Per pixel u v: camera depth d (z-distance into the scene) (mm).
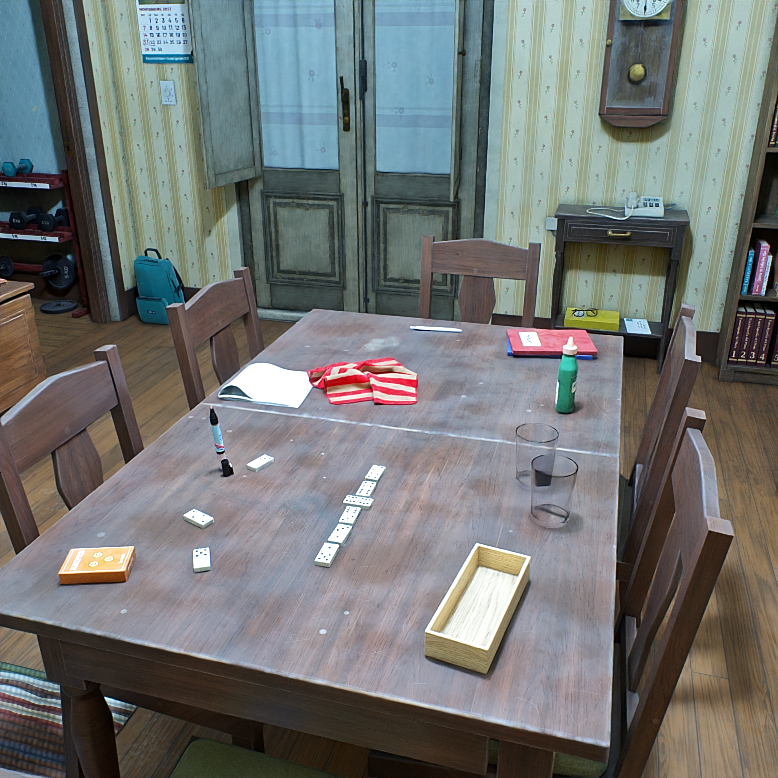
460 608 1082
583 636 1037
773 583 2331
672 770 1733
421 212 4119
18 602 1104
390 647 1020
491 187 3918
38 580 1150
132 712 1882
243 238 4460
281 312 4547
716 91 3475
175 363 3956
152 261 4365
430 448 1521
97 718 1262
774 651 2070
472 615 1069
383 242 4250
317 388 1788
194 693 1073
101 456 3064
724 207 3652
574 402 1714
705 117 3528
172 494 1368
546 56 3612
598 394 1753
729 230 3685
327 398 1732
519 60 3651
